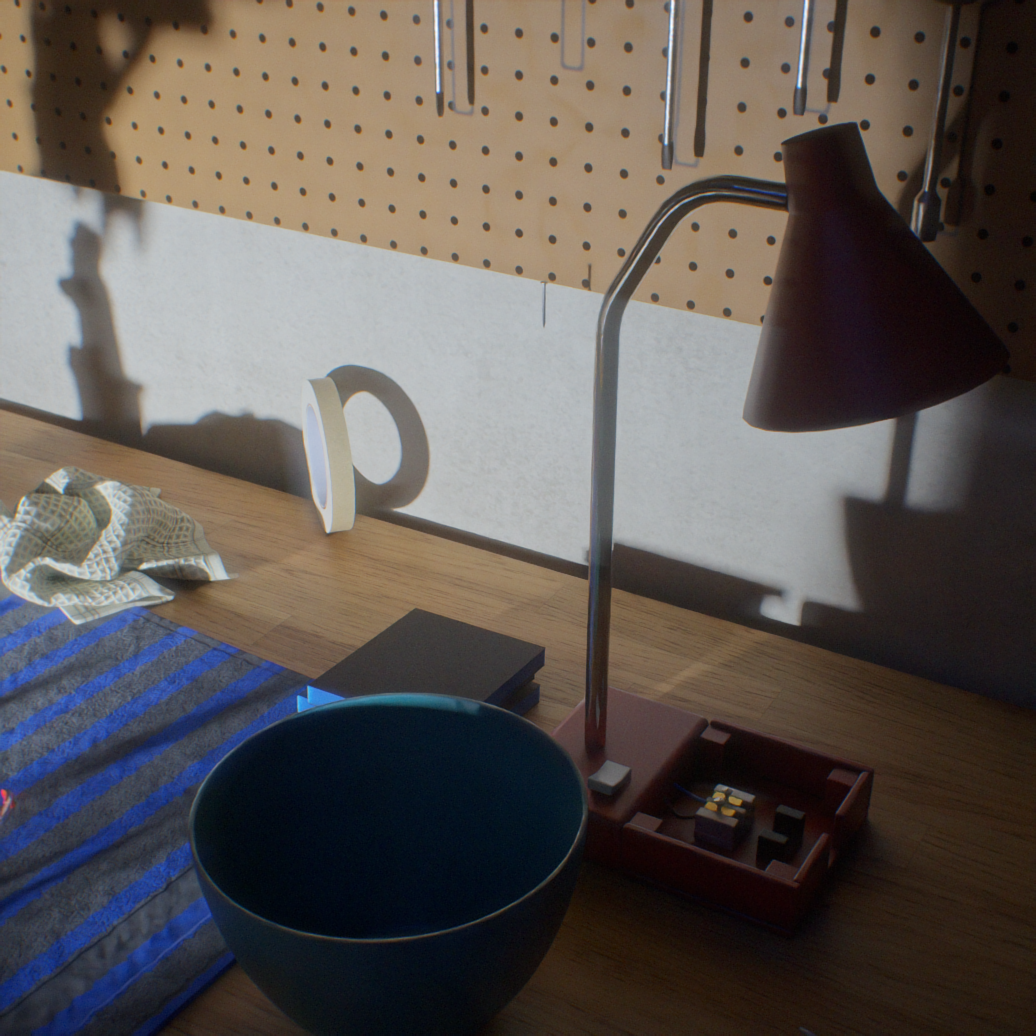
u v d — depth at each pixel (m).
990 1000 0.780
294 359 1.207
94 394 1.337
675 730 0.913
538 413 1.116
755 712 0.993
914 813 0.908
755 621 1.105
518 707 0.974
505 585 1.125
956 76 0.847
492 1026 0.759
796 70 0.889
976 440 0.962
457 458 1.172
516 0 0.954
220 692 0.993
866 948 0.811
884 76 0.866
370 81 1.031
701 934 0.817
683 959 0.801
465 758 0.798
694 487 1.079
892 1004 0.777
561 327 1.074
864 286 0.663
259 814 0.770
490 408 1.135
